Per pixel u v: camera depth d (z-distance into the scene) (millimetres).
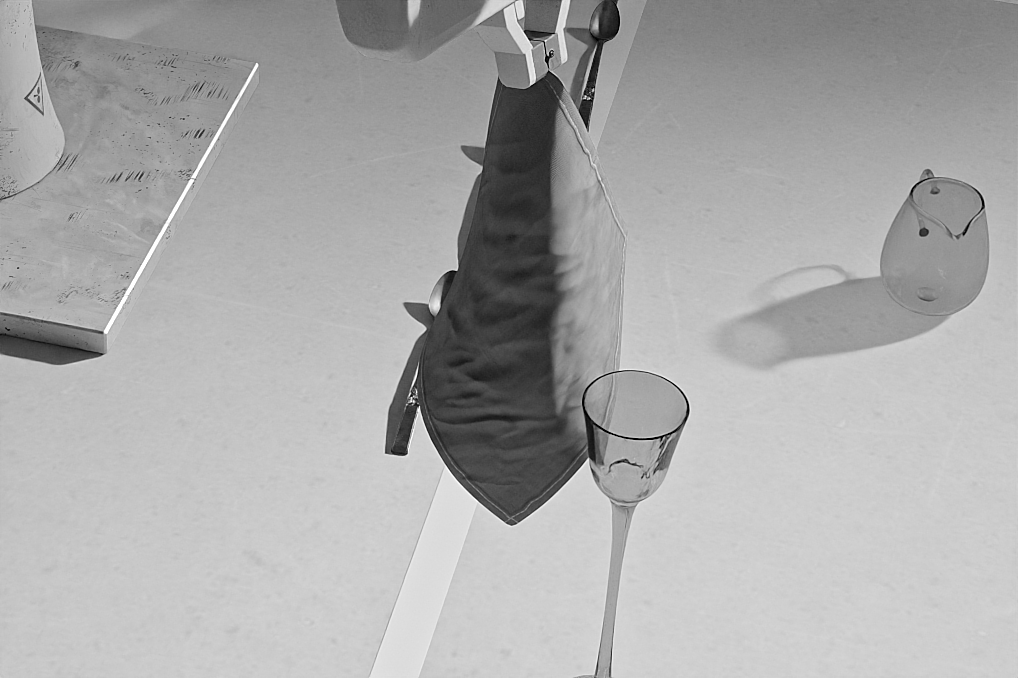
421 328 1605
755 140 1798
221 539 1441
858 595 1438
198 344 1578
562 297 1206
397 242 1675
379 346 1588
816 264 1685
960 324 1644
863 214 1735
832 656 1398
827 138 1806
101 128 1725
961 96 1861
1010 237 1724
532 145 1168
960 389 1591
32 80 1648
